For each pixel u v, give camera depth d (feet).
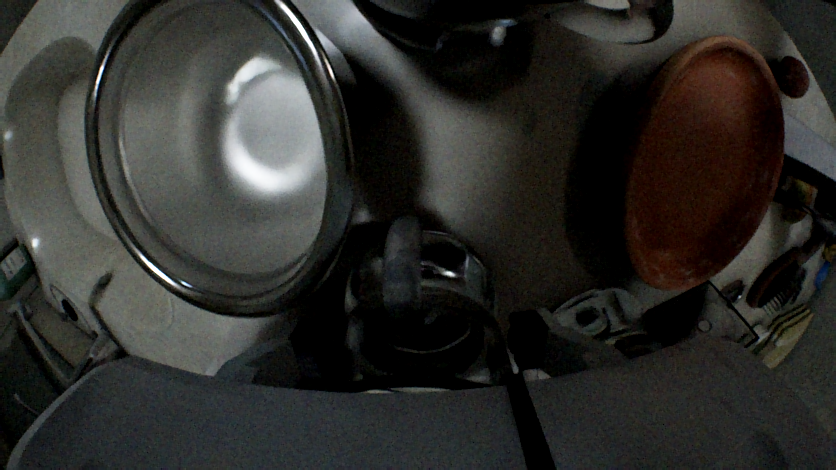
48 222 0.611
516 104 0.399
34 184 0.481
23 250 0.461
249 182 0.413
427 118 0.408
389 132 0.417
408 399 0.180
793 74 0.241
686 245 0.509
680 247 0.510
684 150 0.396
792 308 0.856
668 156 0.405
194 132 0.336
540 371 0.747
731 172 0.414
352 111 0.269
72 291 0.633
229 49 0.289
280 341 0.276
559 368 0.290
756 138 0.369
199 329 0.653
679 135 0.384
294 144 0.400
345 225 0.221
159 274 0.249
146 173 0.258
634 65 0.358
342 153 0.191
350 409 0.165
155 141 0.266
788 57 0.241
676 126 0.378
